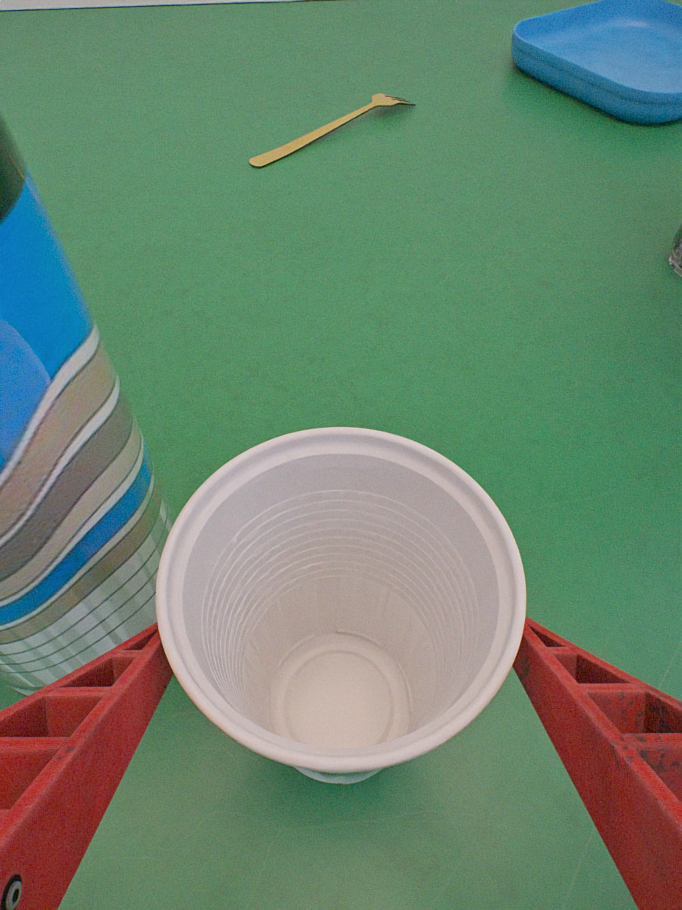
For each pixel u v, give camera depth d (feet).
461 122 1.458
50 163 1.335
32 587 0.411
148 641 0.376
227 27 1.855
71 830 0.242
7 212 0.286
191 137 1.410
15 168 0.297
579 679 0.339
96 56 1.712
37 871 0.215
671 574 0.723
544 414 0.880
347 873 0.542
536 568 0.728
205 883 0.537
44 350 0.327
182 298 1.044
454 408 0.887
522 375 0.929
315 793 0.581
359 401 0.896
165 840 0.557
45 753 0.250
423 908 0.527
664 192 1.260
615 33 1.807
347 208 1.222
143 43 1.773
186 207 1.224
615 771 0.245
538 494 0.794
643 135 1.417
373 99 1.463
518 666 0.379
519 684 0.644
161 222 1.190
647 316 1.015
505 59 1.699
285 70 1.651
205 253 1.126
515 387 0.913
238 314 1.018
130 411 0.458
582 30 1.781
